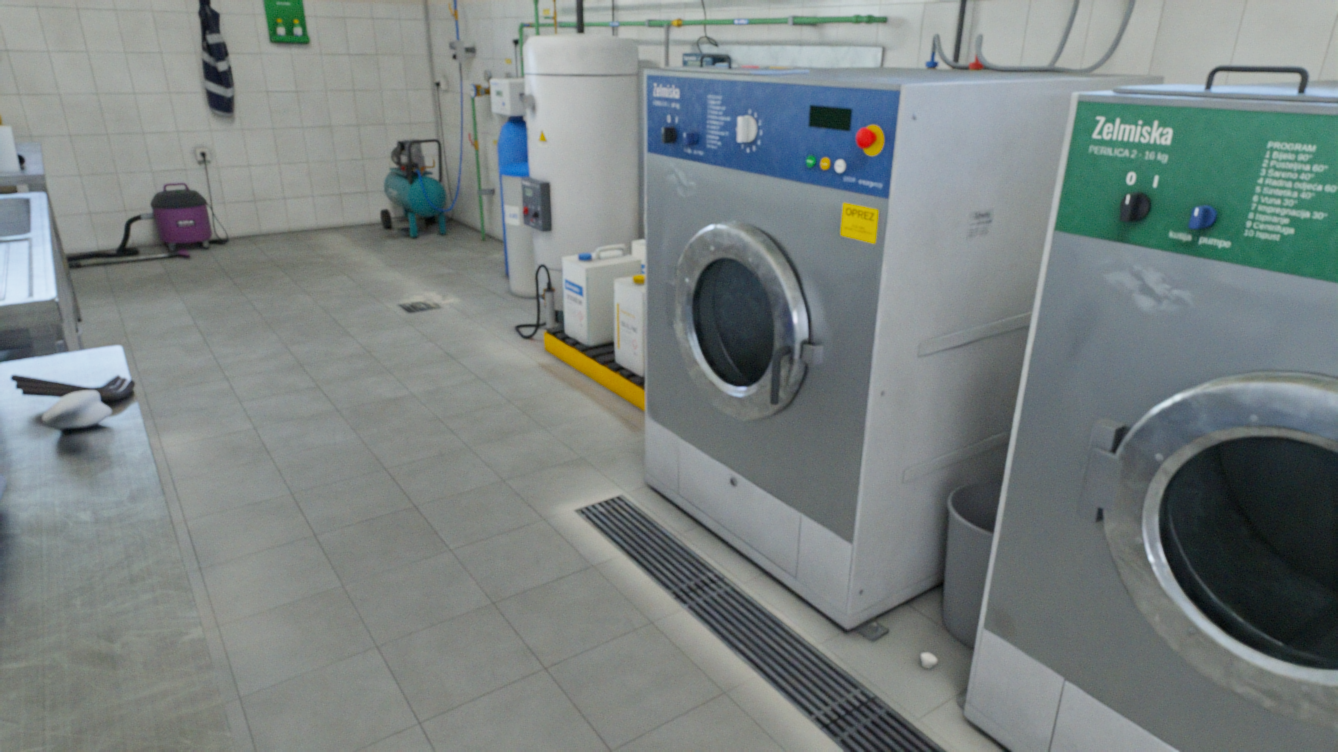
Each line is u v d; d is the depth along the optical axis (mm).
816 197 1880
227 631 2105
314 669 1981
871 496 1979
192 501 2689
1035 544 1595
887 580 2130
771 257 1984
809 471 2092
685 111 2207
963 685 1953
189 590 859
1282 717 1300
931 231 1805
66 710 708
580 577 2326
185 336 4158
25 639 790
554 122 3961
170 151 5826
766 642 2091
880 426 1915
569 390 3570
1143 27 2335
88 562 904
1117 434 1397
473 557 2411
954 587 2065
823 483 2058
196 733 685
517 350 4024
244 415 3301
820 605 2165
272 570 2346
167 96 5722
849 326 1877
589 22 4417
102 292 4845
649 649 2054
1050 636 1611
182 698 720
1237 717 1355
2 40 5177
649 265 2503
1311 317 1161
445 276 5267
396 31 6408
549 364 3855
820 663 2016
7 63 5221
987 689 1765
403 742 1778
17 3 5164
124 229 5617
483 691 1918
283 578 2311
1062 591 1569
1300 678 1229
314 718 1840
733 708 1876
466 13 5918
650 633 2109
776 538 2259
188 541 2477
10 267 1860
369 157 6574
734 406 2220
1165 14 2284
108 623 811
